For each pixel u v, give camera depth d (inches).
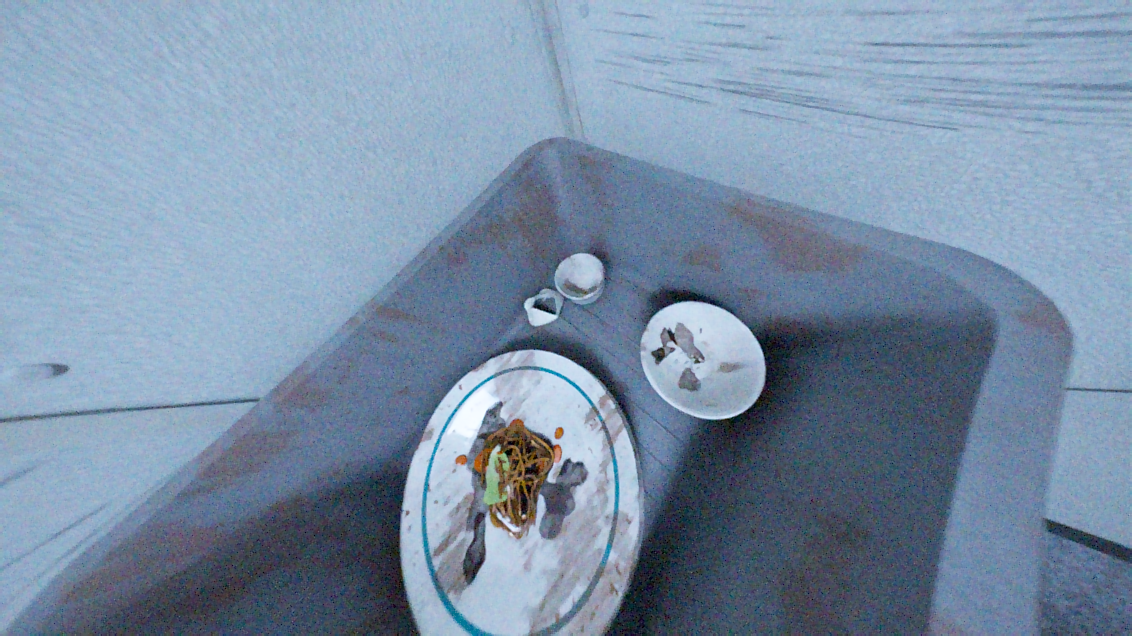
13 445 7.21
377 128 8.81
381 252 10.89
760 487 7.42
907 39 6.30
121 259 6.73
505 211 11.08
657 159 13.63
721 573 7.01
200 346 8.44
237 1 6.16
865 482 5.30
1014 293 5.26
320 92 7.54
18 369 6.69
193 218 7.09
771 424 8.48
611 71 11.35
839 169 8.98
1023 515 4.12
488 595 9.22
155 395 8.36
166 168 6.50
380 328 9.26
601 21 10.02
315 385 8.55
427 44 8.76
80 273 6.51
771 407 8.97
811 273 7.56
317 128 7.82
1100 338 8.90
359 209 9.56
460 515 10.58
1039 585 27.06
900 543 4.45
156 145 6.29
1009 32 5.67
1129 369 9.20
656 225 10.33
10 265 6.02
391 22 7.93
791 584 5.45
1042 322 5.00
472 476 11.11
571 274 14.81
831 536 5.29
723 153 11.05
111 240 6.53
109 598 7.31
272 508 9.39
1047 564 27.44
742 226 7.83
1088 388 10.32
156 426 8.68
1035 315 5.06
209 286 7.89
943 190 7.94
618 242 13.25
